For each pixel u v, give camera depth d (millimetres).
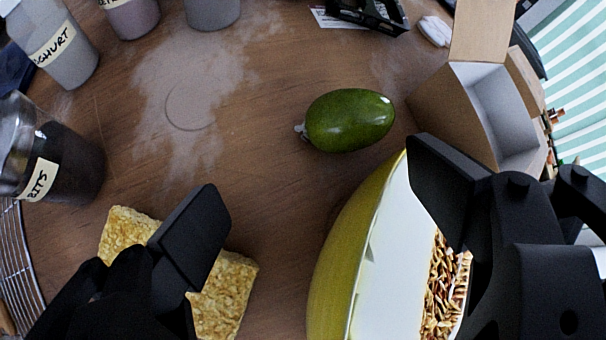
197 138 155
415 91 174
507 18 112
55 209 120
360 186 96
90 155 118
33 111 59
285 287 138
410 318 61
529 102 178
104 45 163
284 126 166
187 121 156
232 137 158
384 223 68
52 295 97
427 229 79
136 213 121
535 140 147
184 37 176
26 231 104
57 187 85
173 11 184
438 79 143
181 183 145
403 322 59
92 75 153
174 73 165
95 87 151
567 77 643
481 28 113
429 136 57
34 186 65
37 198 71
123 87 155
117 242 101
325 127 131
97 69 156
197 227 66
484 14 103
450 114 144
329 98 132
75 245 117
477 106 216
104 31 168
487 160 119
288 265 142
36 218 112
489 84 195
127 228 105
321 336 58
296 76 179
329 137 133
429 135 58
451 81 131
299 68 182
